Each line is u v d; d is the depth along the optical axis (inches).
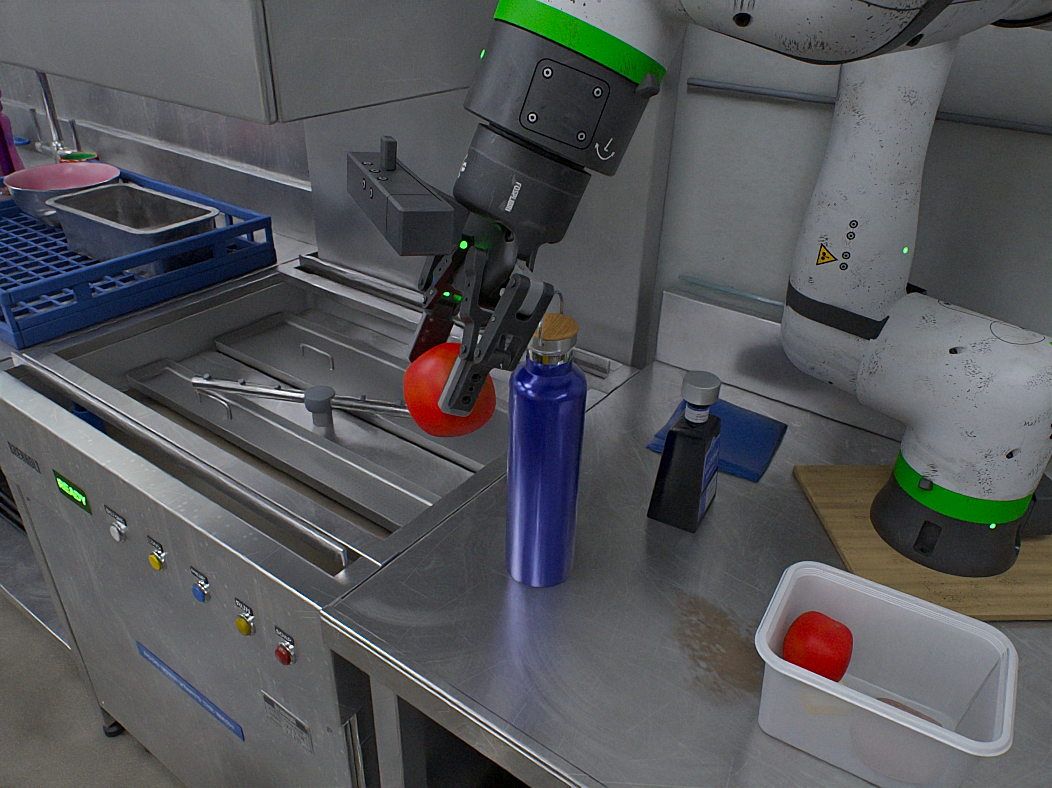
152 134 74.73
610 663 29.41
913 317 32.56
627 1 16.11
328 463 46.22
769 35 14.64
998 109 35.10
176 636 44.23
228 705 43.72
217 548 34.85
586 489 38.49
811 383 44.64
